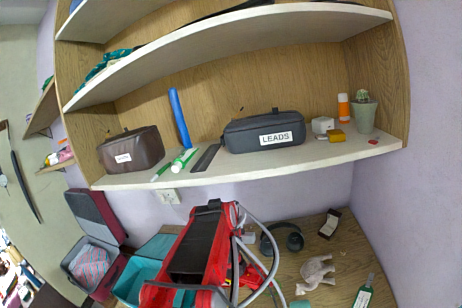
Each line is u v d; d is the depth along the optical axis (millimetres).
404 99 209
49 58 493
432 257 105
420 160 199
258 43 374
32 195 496
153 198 722
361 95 303
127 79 350
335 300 263
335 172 567
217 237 196
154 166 440
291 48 430
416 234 182
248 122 362
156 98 533
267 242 513
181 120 487
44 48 461
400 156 272
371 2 182
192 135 569
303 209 644
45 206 598
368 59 294
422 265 126
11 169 331
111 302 451
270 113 382
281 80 471
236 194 648
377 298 198
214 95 511
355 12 170
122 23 396
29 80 474
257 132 351
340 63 422
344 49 391
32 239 361
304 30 291
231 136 364
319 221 582
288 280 385
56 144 736
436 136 147
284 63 450
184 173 353
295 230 579
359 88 381
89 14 241
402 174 265
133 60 245
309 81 460
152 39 454
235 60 464
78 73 359
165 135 581
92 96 334
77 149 364
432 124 155
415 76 174
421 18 92
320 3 177
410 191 230
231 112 525
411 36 141
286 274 408
